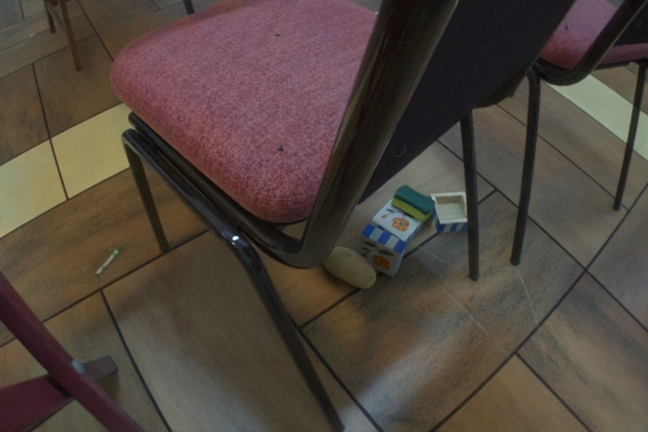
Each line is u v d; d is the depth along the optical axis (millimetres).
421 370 727
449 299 819
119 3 1709
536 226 939
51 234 887
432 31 150
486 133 1144
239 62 482
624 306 798
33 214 922
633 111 835
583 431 633
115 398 667
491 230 929
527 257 884
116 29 1529
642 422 632
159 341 746
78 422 628
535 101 674
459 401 688
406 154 305
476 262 812
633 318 780
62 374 310
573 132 1176
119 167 1027
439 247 898
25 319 283
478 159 1075
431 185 1011
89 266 839
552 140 1144
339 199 261
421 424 663
